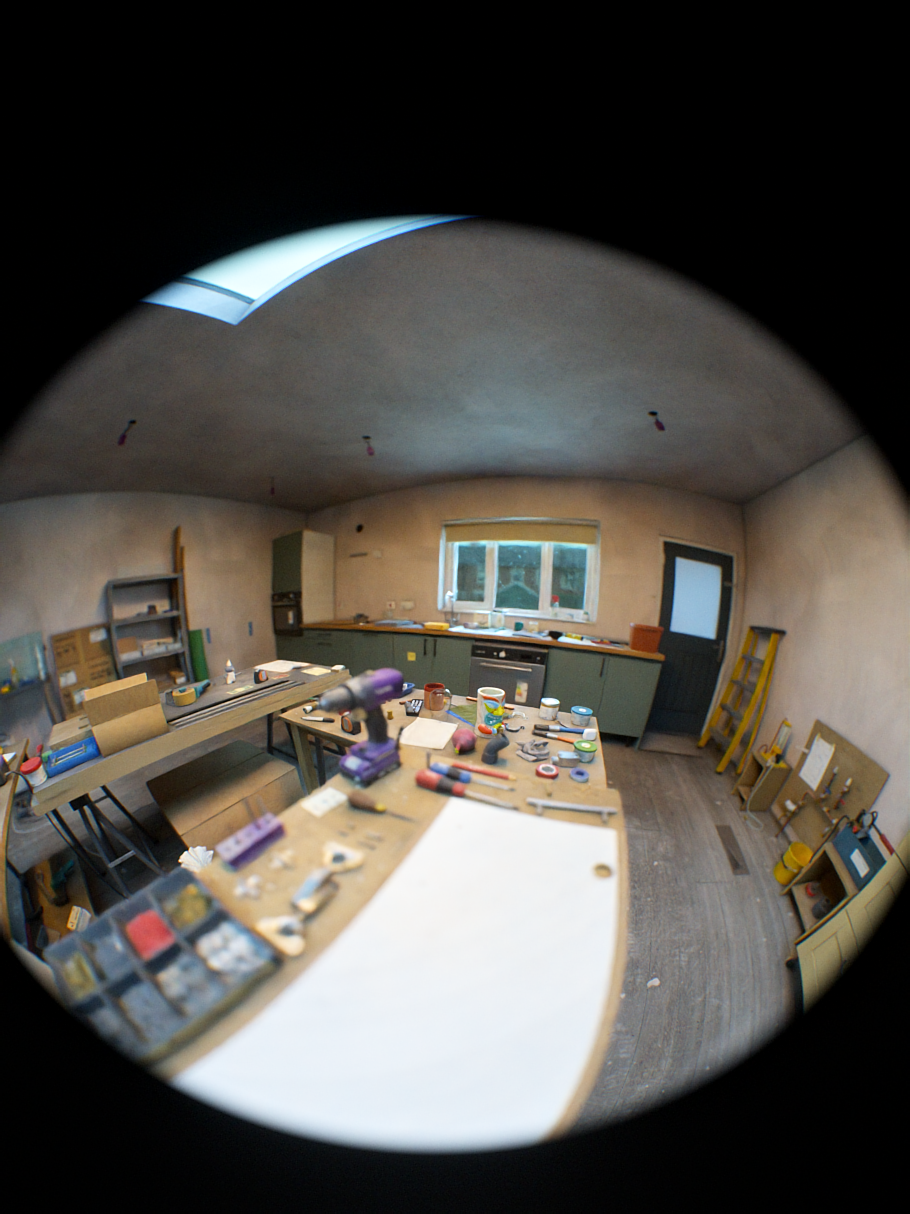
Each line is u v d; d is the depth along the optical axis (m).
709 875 0.766
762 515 1.074
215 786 1.012
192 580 2.240
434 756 0.677
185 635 2.046
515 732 0.975
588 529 2.220
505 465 2.032
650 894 0.793
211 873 0.275
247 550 2.757
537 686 2.167
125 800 1.070
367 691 0.510
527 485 2.250
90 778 0.393
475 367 0.761
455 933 0.235
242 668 3.093
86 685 1.266
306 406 1.022
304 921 0.243
